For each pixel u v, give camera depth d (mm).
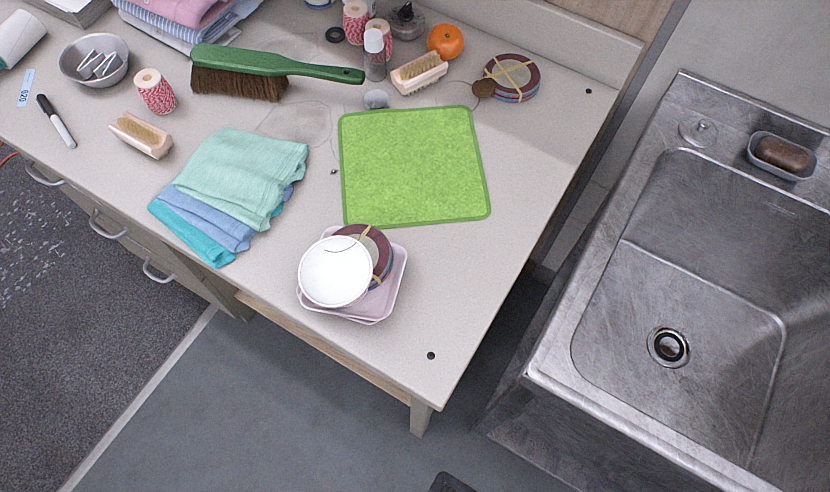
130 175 833
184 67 937
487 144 873
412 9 978
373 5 977
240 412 1521
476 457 1480
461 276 767
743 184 850
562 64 952
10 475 1434
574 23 871
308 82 926
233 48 853
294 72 842
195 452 1470
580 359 1003
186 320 1640
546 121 897
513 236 798
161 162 845
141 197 816
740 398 975
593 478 1276
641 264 1095
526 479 1456
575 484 1269
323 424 1511
